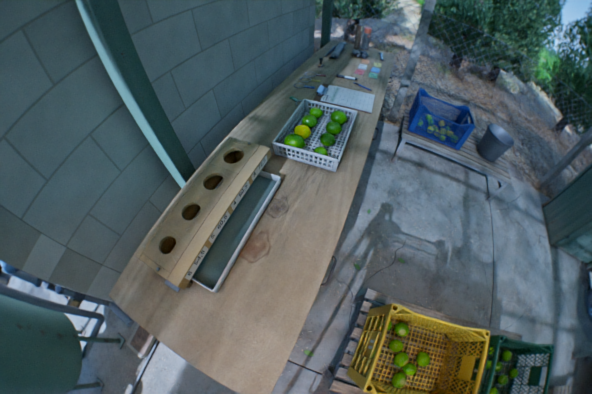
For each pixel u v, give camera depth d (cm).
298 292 58.9
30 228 36.2
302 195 76.4
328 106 96.4
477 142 171.8
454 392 67.8
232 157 78.9
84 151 49.4
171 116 79.1
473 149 165.6
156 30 53.3
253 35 102.0
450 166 199.1
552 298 114.3
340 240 158.1
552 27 141.6
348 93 113.3
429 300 131.2
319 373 110.7
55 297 122.2
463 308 125.3
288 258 64.3
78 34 30.6
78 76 37.6
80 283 57.4
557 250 139.5
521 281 129.4
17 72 19.9
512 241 150.7
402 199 176.9
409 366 78.2
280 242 67.1
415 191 181.4
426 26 134.9
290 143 81.6
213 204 58.8
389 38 410.5
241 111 125.8
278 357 49.3
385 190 182.0
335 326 126.0
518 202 174.3
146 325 51.9
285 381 107.8
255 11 92.4
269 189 76.8
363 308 100.8
